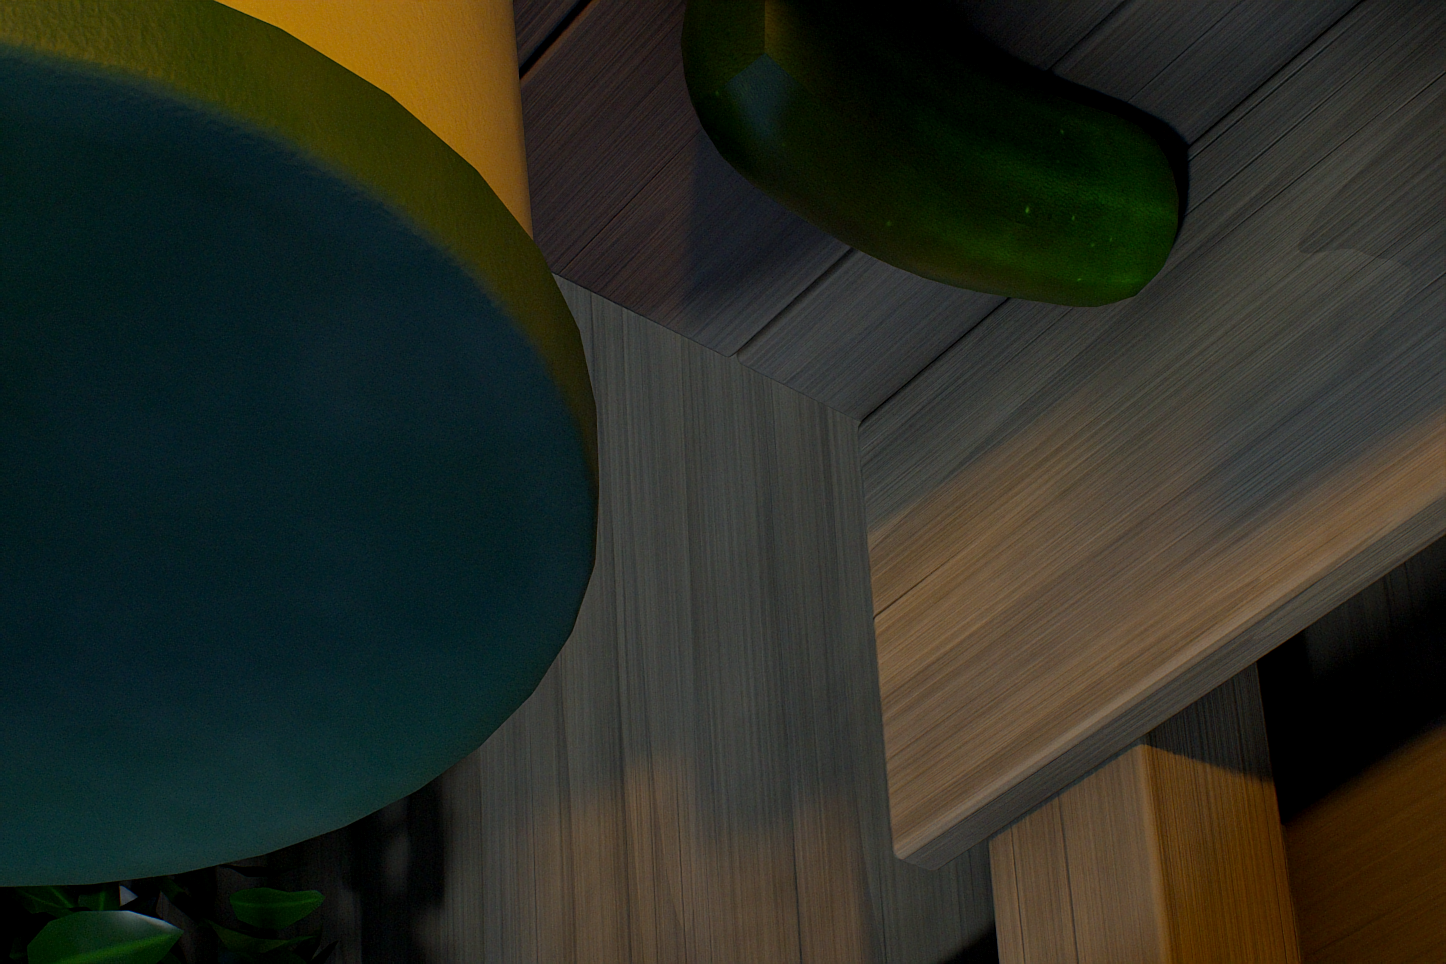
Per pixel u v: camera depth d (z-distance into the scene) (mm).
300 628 422
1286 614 625
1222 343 652
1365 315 616
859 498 959
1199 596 640
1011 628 692
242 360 365
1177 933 653
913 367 747
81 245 343
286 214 336
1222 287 656
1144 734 667
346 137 334
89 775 455
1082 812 681
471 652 431
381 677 437
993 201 620
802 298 720
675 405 1067
